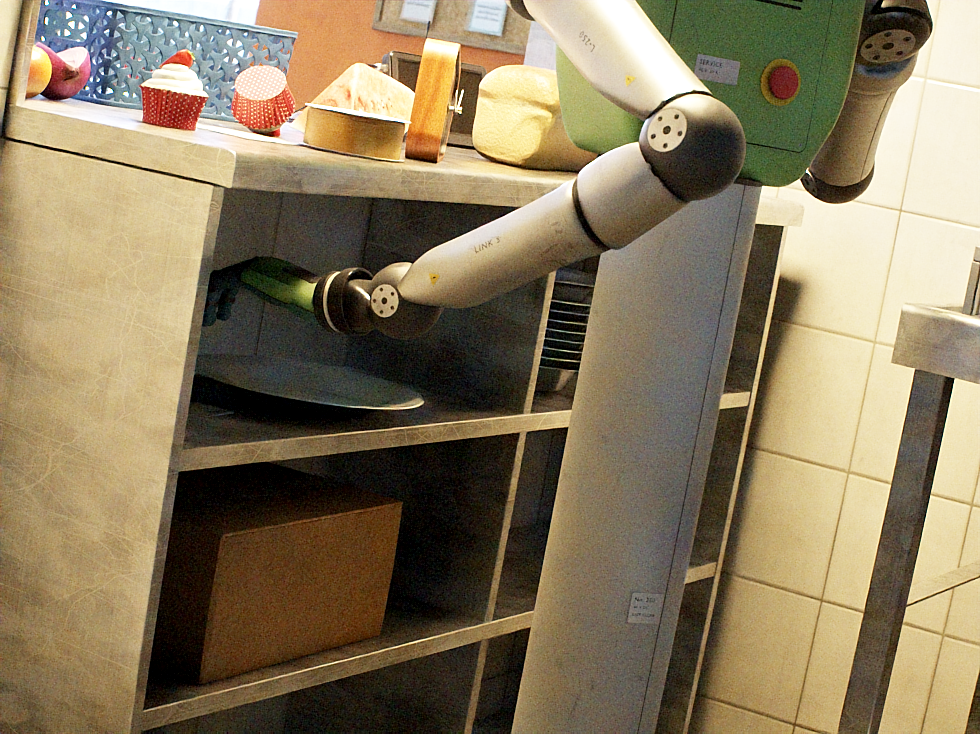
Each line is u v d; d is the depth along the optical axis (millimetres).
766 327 3222
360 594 2456
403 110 2579
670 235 2174
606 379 2212
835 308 3289
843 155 2568
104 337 2072
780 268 3219
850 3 2203
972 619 3196
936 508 3219
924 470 2530
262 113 2332
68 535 2104
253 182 2020
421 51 6202
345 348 2760
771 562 3354
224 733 2714
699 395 2210
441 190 2310
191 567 2203
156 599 2067
